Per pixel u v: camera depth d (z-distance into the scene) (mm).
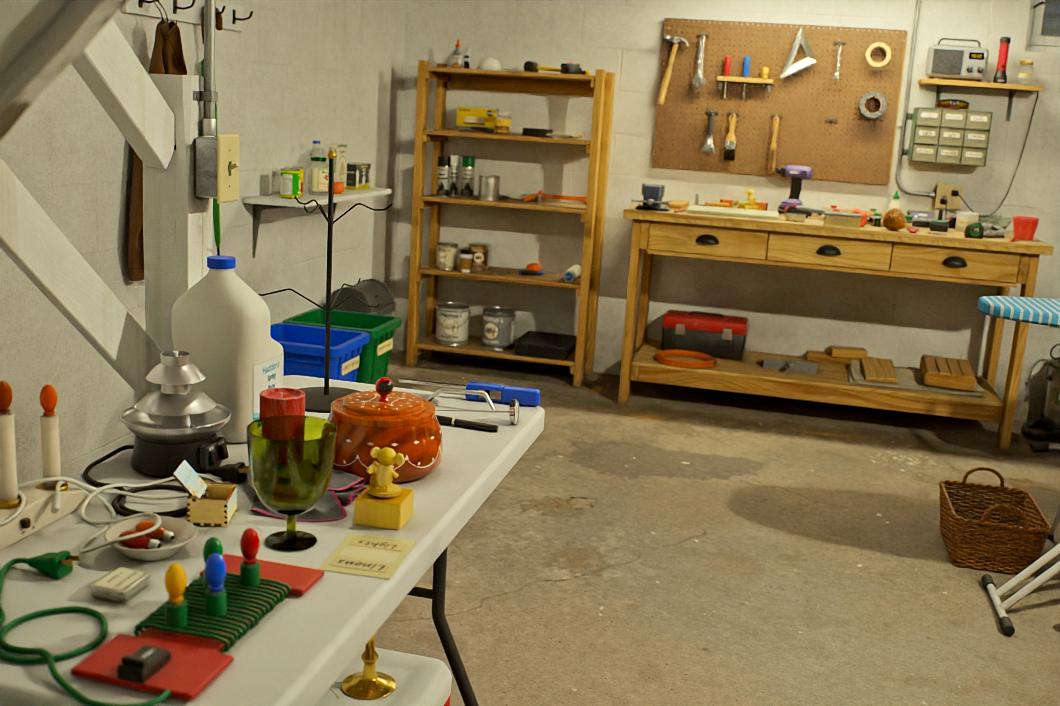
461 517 1541
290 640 1116
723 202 5220
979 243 4438
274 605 1174
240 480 1559
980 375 5133
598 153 5032
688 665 2619
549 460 4118
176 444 1553
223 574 1111
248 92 3972
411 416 1601
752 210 4905
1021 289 4536
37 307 2947
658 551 3309
